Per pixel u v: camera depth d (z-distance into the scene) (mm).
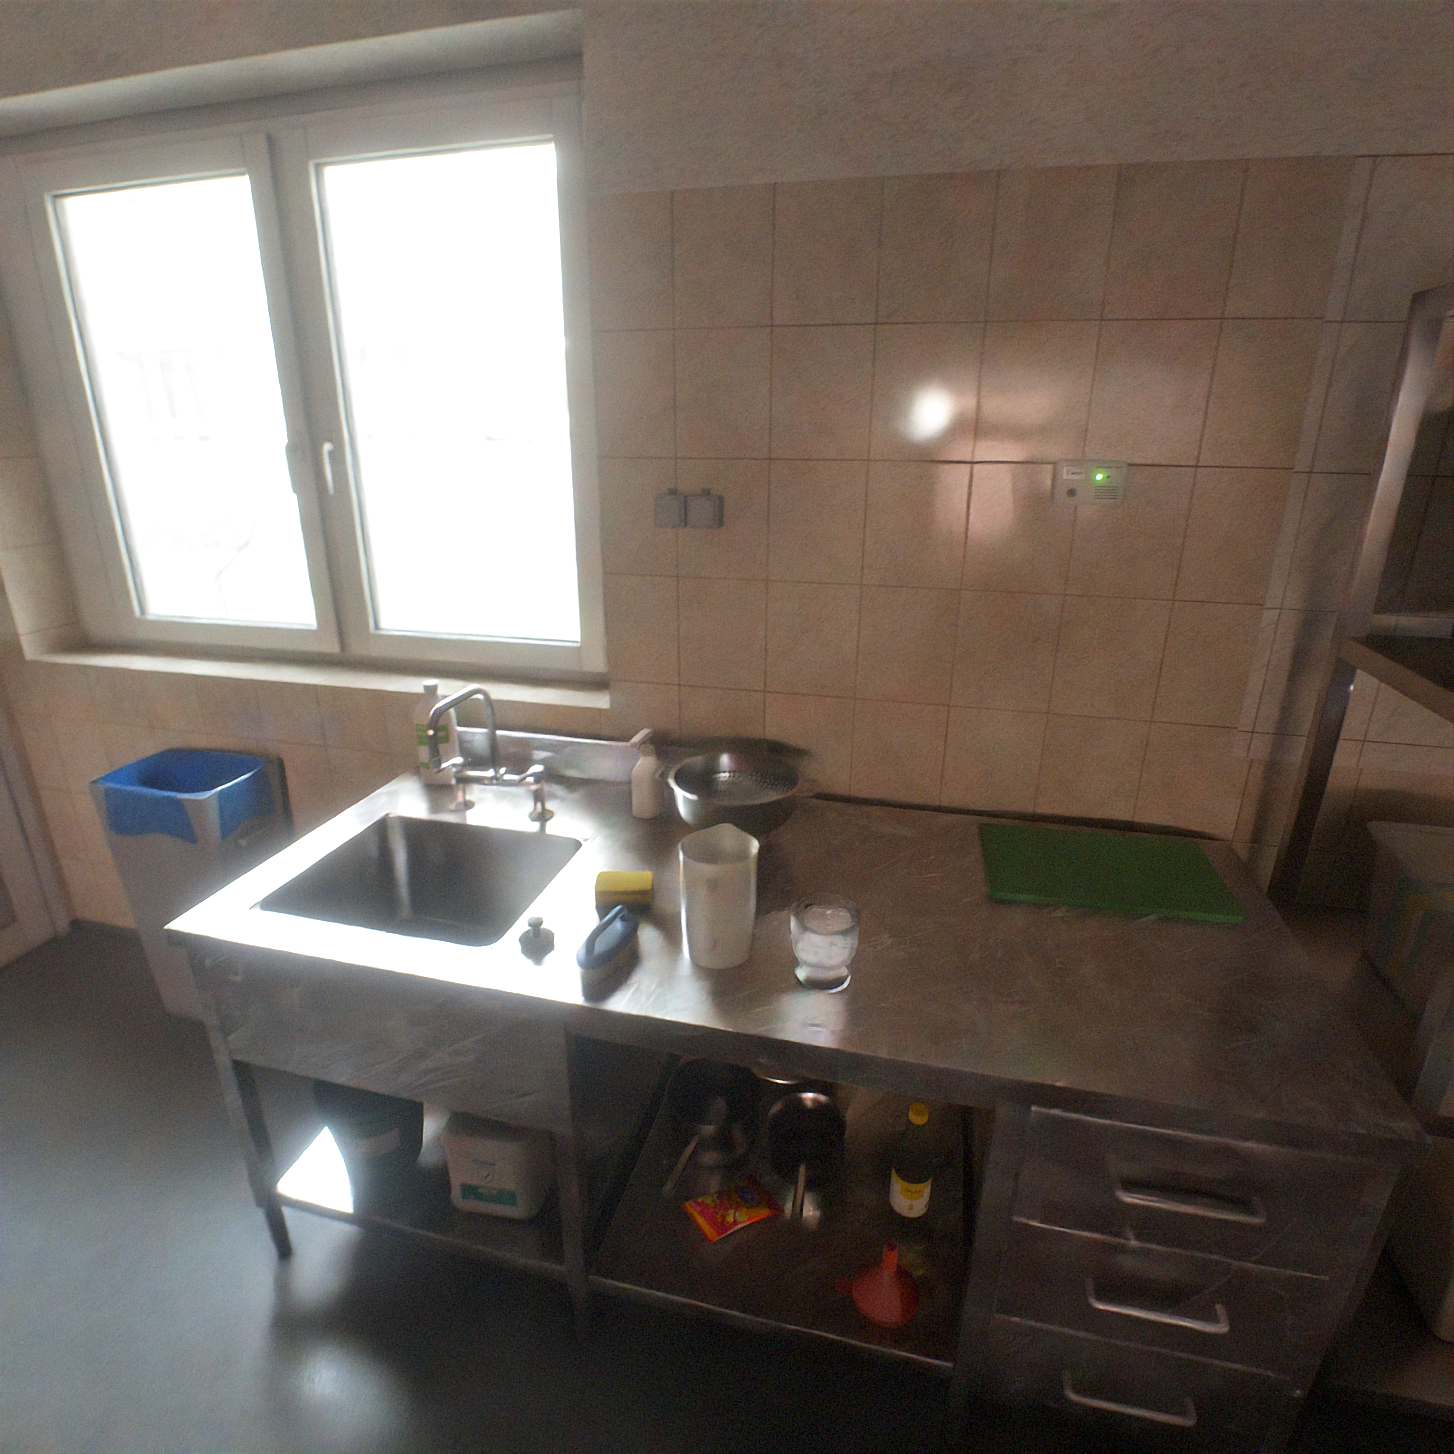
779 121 1582
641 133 1647
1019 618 1775
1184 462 1600
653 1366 1545
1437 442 1485
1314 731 1519
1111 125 1455
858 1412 1468
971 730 1881
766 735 2010
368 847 1826
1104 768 1835
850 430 1734
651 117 1633
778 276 1670
